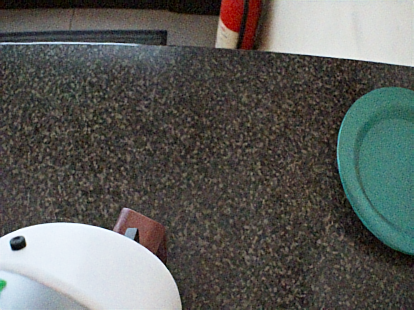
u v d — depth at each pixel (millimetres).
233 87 366
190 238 315
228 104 359
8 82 354
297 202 331
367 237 324
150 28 1696
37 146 333
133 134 343
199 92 362
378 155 346
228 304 299
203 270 307
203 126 350
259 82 370
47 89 354
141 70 366
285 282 307
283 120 357
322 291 306
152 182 329
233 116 355
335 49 742
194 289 301
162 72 367
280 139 350
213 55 377
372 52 588
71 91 354
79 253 111
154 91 359
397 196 333
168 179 331
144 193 325
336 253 317
